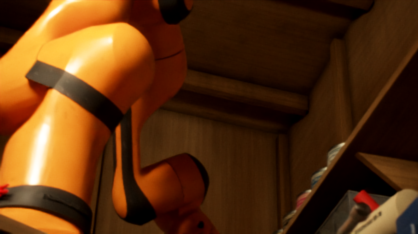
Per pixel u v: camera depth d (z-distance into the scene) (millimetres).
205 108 3283
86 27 1143
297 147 3187
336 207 2081
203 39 2961
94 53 1011
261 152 3310
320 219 2267
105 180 3056
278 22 2861
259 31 2905
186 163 1554
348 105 2699
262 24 2875
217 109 3282
